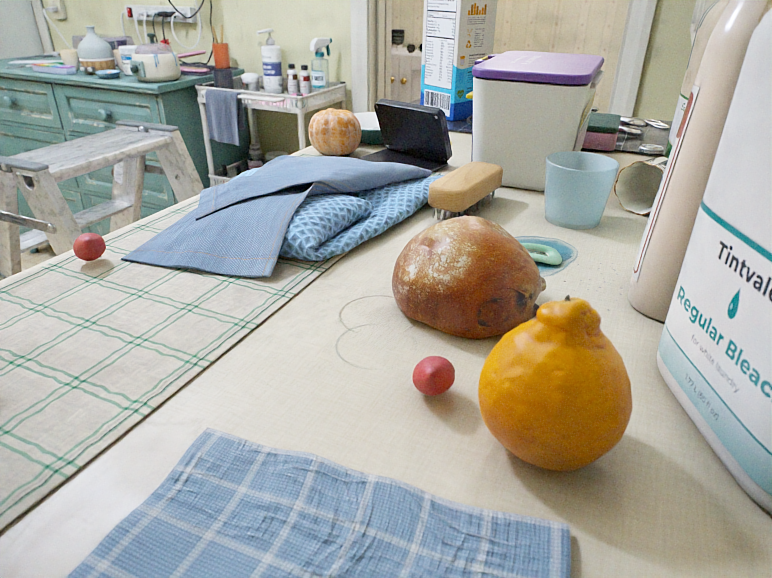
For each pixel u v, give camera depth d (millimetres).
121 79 1893
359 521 241
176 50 2266
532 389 242
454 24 849
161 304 397
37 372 327
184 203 580
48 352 345
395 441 285
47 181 1194
